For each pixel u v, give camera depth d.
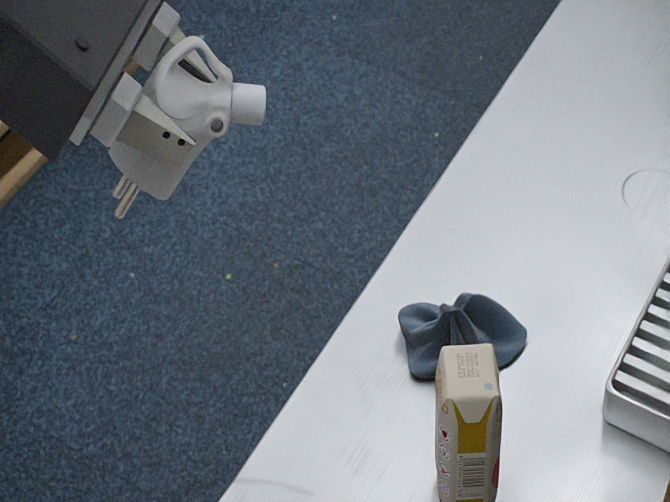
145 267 2.345
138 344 2.227
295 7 2.836
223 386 2.159
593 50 1.191
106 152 2.553
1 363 2.212
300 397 0.944
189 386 2.162
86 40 0.553
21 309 2.291
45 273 2.346
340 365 0.962
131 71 2.704
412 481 0.893
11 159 2.516
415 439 0.915
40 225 2.427
